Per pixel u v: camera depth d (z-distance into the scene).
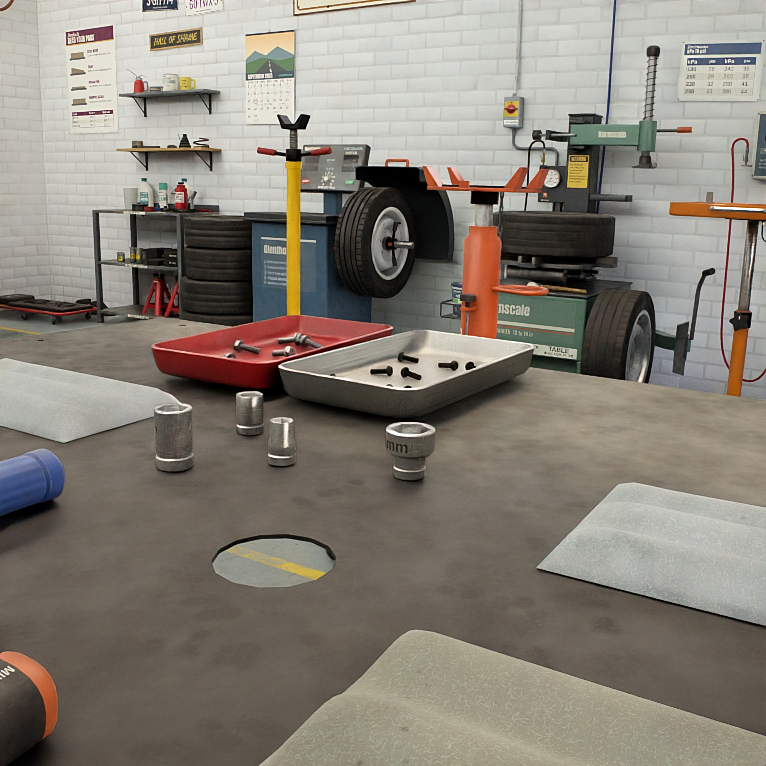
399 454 0.506
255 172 5.880
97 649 0.320
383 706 0.255
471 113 4.974
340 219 4.645
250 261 5.395
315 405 0.683
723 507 0.437
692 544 0.401
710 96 4.273
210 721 0.279
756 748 0.238
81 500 0.469
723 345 4.480
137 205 5.994
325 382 0.645
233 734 0.273
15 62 6.638
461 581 0.386
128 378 0.759
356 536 0.432
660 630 0.345
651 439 0.611
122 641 0.326
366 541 0.426
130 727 0.274
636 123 4.497
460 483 0.513
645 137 4.213
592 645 0.333
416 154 5.210
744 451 0.587
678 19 4.285
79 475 0.508
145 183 6.307
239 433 0.598
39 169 6.983
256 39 5.651
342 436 0.601
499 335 4.210
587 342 3.812
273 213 4.905
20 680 0.253
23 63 6.701
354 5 5.231
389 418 0.650
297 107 5.599
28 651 0.317
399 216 4.892
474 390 0.691
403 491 0.497
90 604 0.354
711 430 0.638
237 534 0.430
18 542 0.412
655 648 0.331
